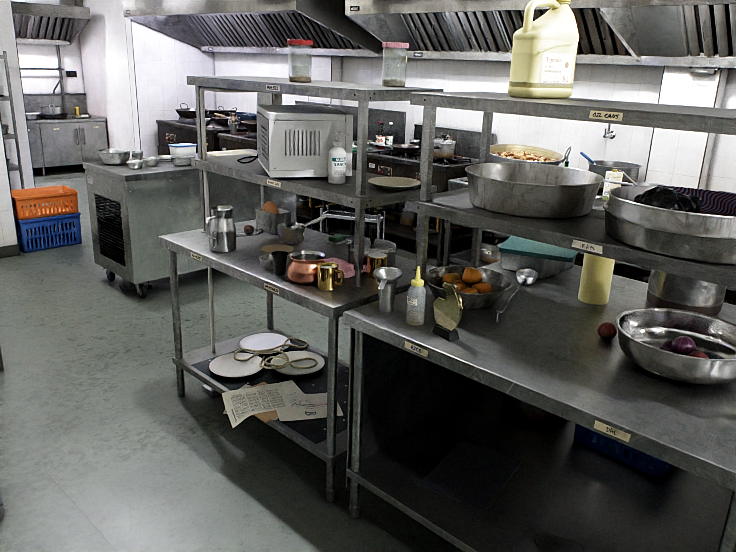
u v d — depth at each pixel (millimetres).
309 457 2922
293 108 2812
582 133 5238
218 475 2774
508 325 2213
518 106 1901
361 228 2439
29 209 5624
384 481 2414
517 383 1812
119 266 4741
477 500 2321
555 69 2034
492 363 1927
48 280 5031
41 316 4351
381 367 2482
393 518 2552
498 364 1922
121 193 4472
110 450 2920
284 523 2503
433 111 2168
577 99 2100
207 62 8546
